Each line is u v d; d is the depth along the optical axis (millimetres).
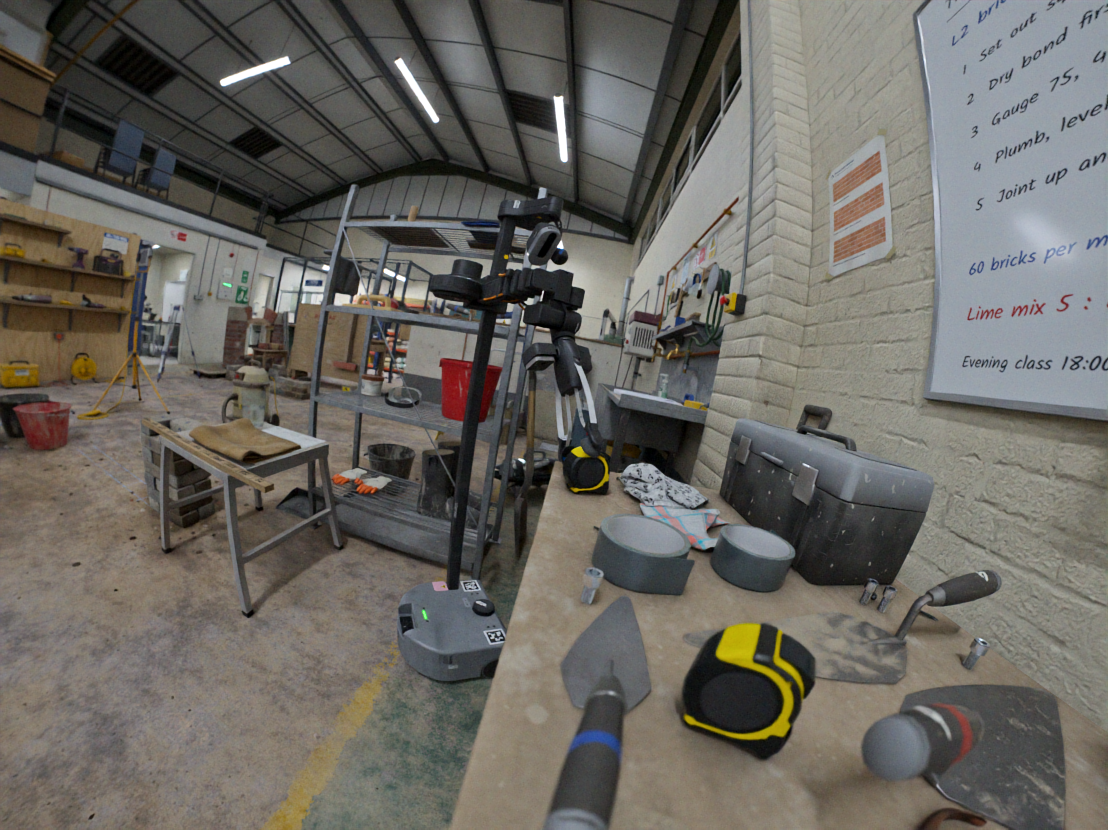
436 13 2876
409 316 1275
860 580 357
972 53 259
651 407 1516
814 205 959
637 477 650
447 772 551
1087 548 164
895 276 599
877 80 525
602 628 270
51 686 268
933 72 350
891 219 590
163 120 3372
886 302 637
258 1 2265
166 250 5095
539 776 129
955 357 419
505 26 2980
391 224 1231
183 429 1040
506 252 950
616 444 1557
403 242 1559
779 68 877
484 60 3806
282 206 8440
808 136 921
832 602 322
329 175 7586
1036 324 254
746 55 1120
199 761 334
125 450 1292
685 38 2378
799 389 1038
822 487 390
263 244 5403
